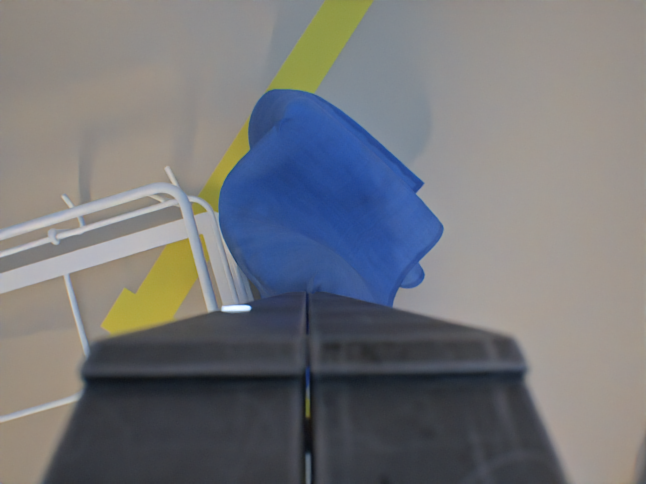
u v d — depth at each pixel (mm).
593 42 295
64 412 271
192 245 216
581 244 282
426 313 277
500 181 286
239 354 53
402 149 288
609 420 271
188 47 295
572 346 275
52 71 294
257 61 294
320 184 199
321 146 185
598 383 273
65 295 279
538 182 286
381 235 228
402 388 52
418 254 240
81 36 296
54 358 275
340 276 151
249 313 82
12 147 288
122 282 279
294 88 292
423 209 232
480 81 292
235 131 289
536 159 287
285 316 77
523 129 289
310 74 293
